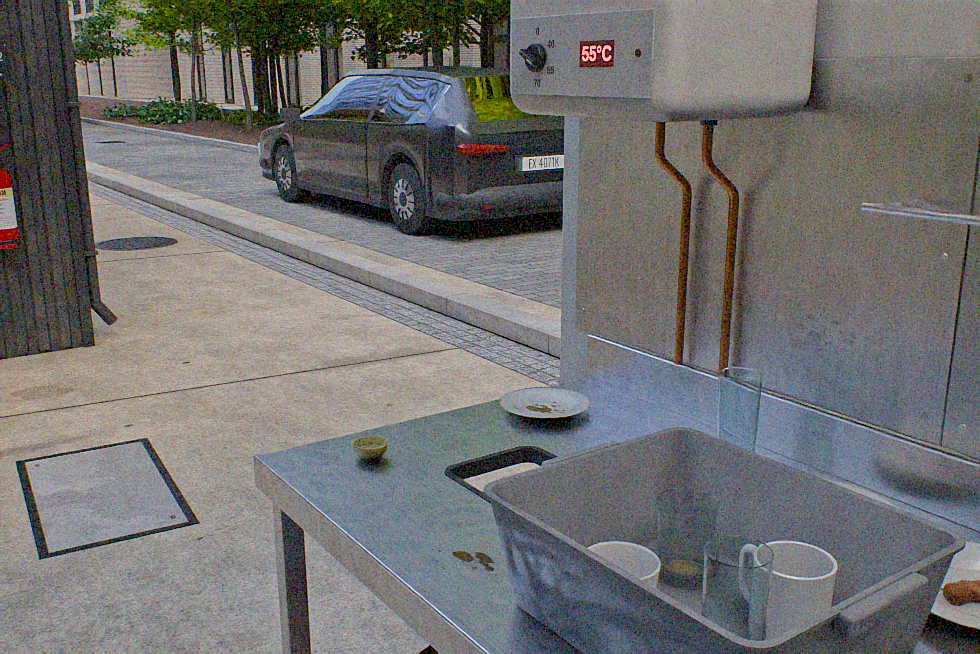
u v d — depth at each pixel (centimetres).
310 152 1021.1
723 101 125.4
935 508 130.0
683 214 158.1
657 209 166.4
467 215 817.6
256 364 499.8
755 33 125.8
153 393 455.6
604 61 127.5
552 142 849.0
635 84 123.5
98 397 450.3
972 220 115.2
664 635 86.1
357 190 946.9
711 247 157.5
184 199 1034.2
